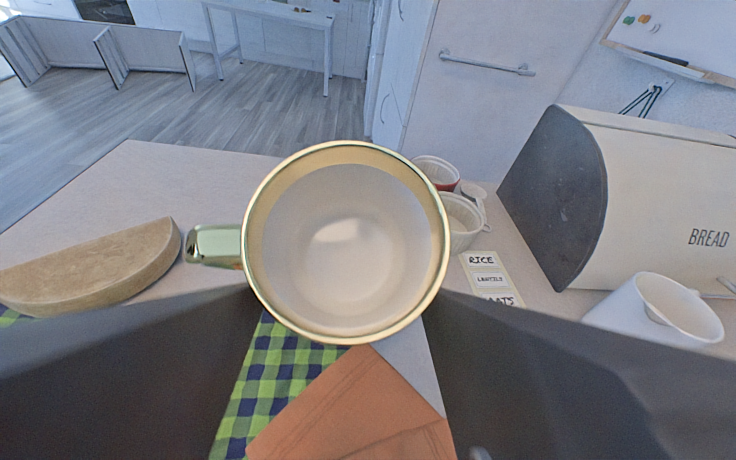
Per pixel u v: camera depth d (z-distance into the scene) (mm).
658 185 319
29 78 2224
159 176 385
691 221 325
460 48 930
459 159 1249
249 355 238
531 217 406
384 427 216
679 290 277
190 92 2624
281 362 238
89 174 364
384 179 134
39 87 2221
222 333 76
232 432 199
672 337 240
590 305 348
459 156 1237
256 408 212
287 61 3650
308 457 195
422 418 225
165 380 53
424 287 109
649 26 729
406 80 1123
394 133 1292
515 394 53
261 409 212
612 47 843
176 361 56
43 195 1443
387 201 158
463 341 76
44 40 2399
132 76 2661
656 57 694
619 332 52
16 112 1926
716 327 247
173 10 3162
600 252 318
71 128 1901
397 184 131
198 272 288
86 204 328
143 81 2623
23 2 3051
